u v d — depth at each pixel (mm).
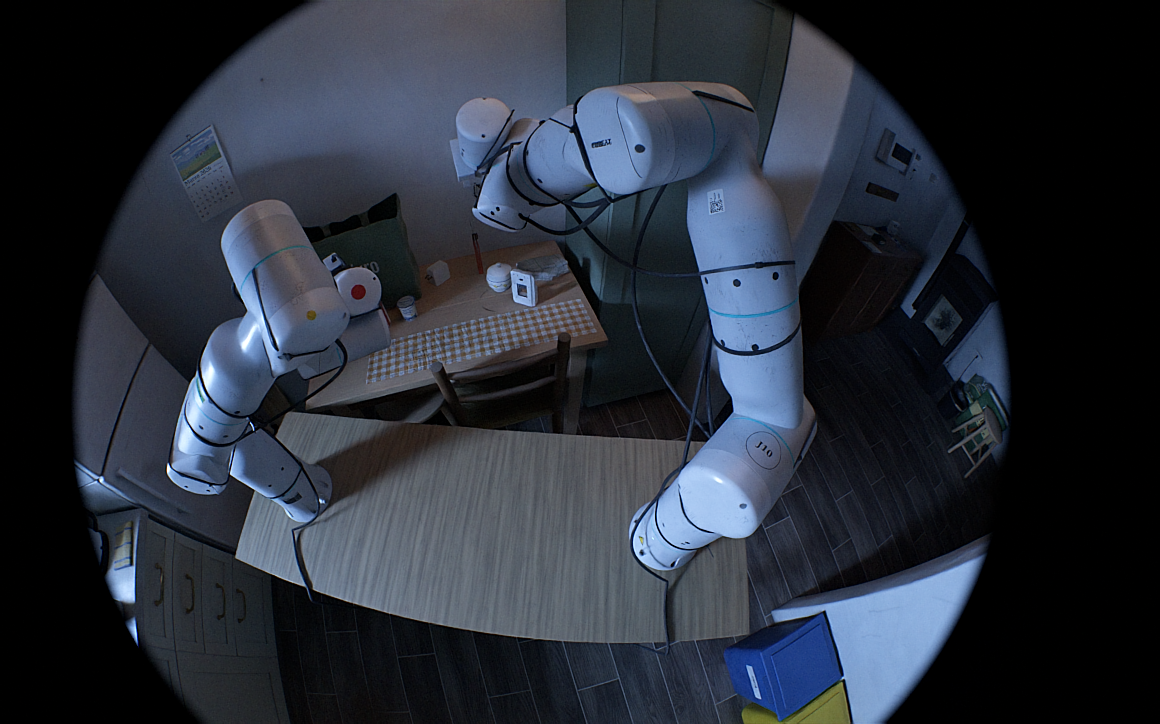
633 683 1112
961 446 1505
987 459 1389
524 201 463
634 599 642
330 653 1157
